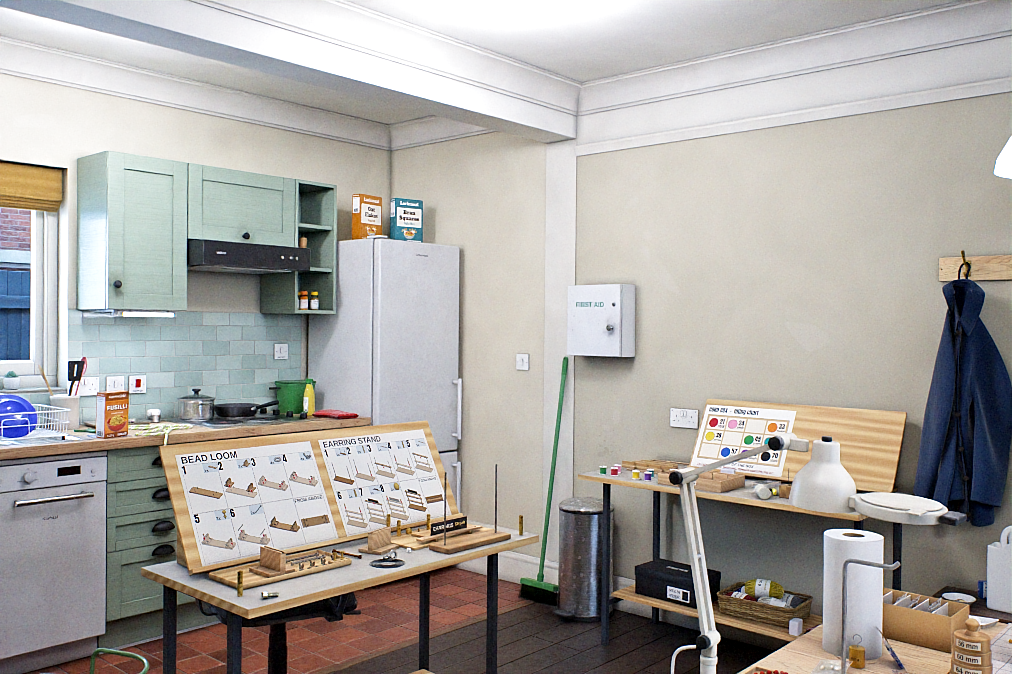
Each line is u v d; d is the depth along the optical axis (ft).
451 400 16.792
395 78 12.220
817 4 11.028
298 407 15.944
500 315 16.396
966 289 10.960
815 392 12.474
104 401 12.187
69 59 13.391
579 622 13.961
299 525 8.166
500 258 16.395
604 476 12.536
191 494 7.593
